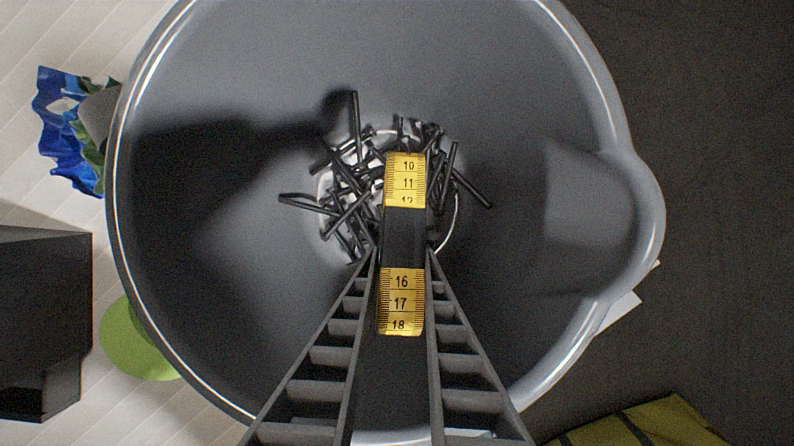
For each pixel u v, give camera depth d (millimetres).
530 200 270
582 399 1348
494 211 342
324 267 415
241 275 290
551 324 206
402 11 228
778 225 1237
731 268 1262
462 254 392
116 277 473
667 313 1294
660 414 1246
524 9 181
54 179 468
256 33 226
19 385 486
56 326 432
